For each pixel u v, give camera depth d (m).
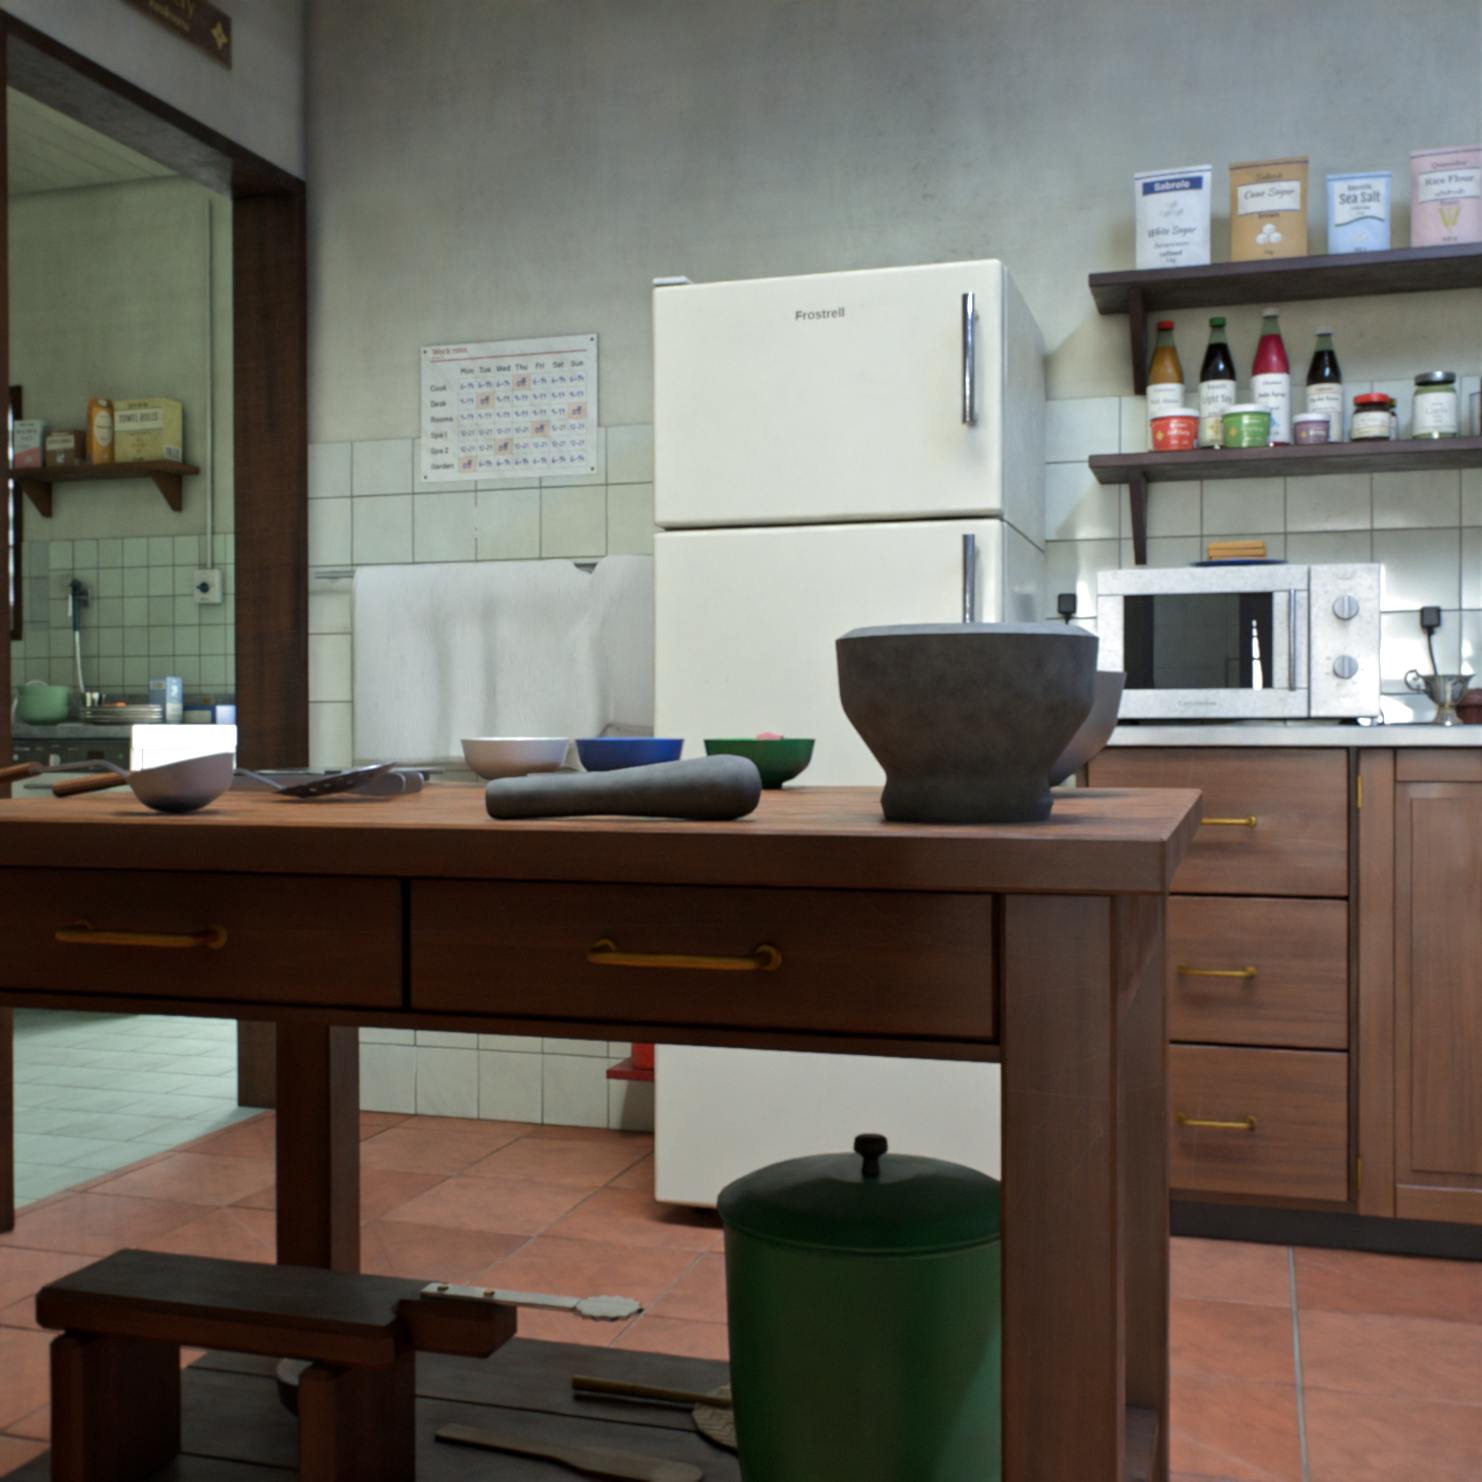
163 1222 2.903
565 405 3.571
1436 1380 2.190
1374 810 2.658
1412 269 2.919
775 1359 1.186
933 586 2.711
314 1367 1.282
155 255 5.571
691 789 1.106
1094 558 3.249
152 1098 3.864
